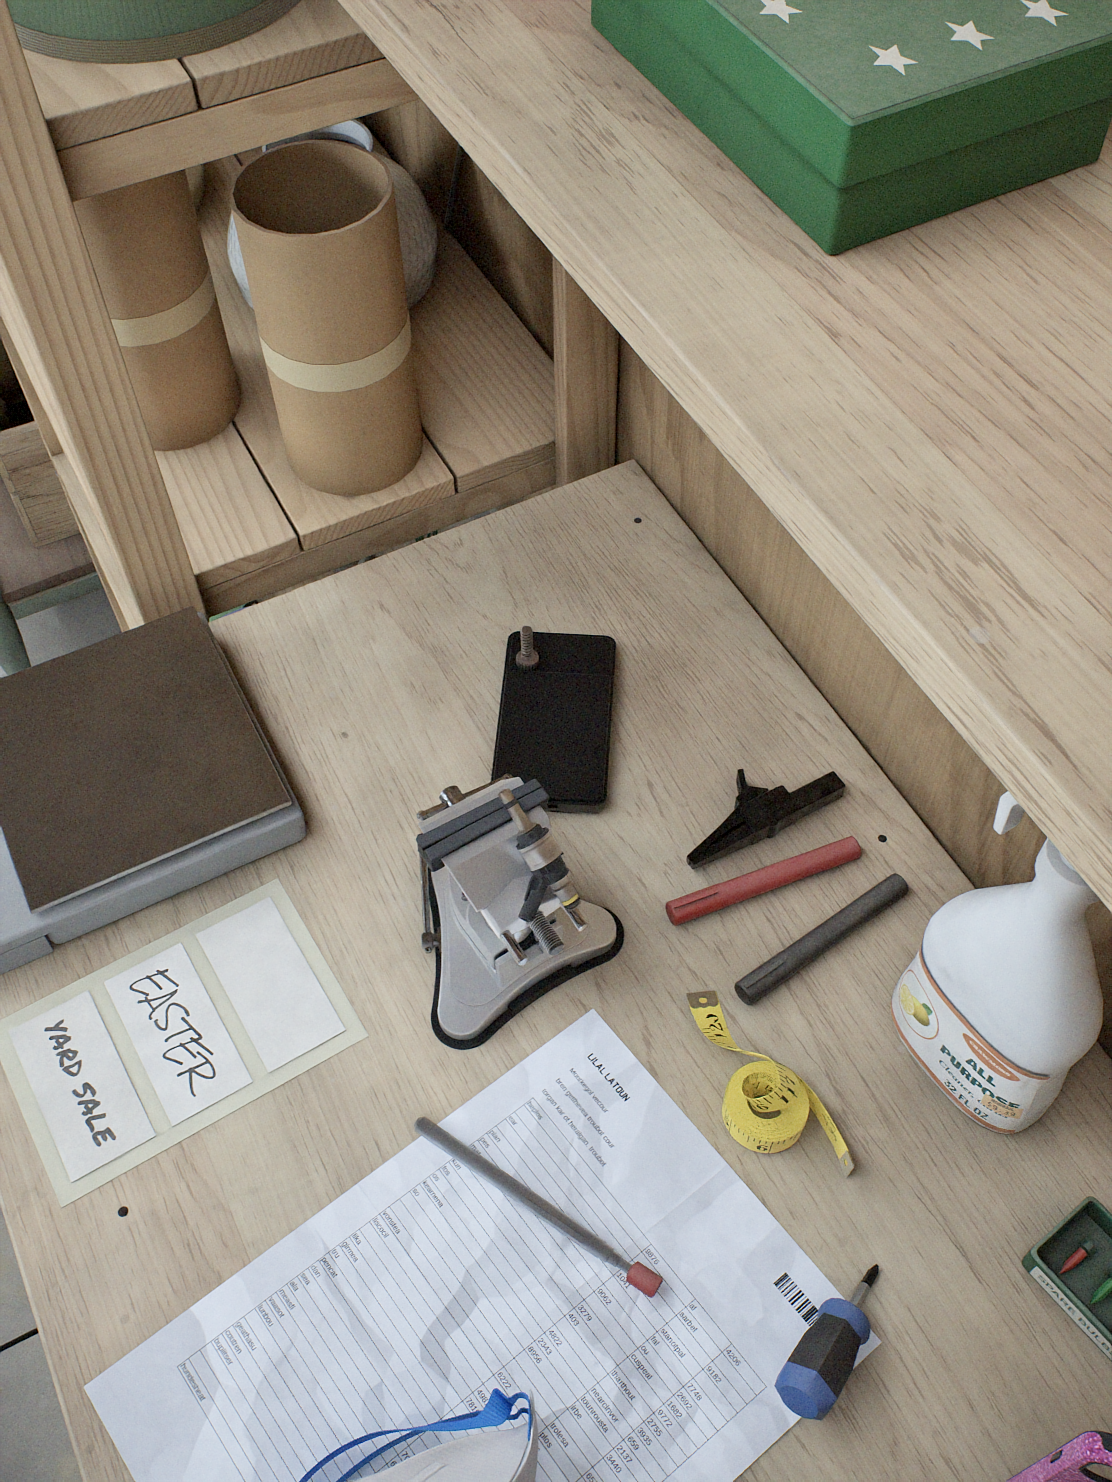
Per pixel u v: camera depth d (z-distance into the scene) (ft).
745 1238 2.510
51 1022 2.757
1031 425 1.336
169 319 3.365
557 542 3.472
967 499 1.282
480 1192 2.561
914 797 3.014
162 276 3.275
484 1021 2.708
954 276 1.464
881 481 1.296
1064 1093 2.660
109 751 2.952
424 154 4.178
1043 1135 2.614
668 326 1.423
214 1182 2.580
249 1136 2.628
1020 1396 2.361
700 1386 2.372
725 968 2.814
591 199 1.546
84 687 3.049
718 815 3.018
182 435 3.637
